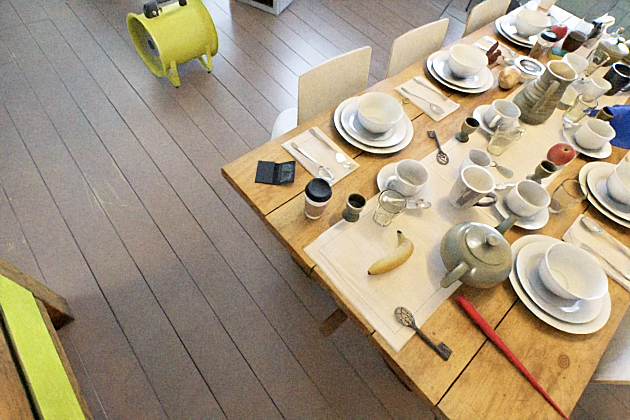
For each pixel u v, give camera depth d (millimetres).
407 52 1313
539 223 905
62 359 1035
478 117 1124
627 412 1412
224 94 2190
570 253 807
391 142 1000
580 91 1303
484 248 739
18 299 971
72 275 1461
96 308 1400
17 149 1781
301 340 1422
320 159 960
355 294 760
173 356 1335
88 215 1622
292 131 1015
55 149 1809
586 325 760
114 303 1418
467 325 751
